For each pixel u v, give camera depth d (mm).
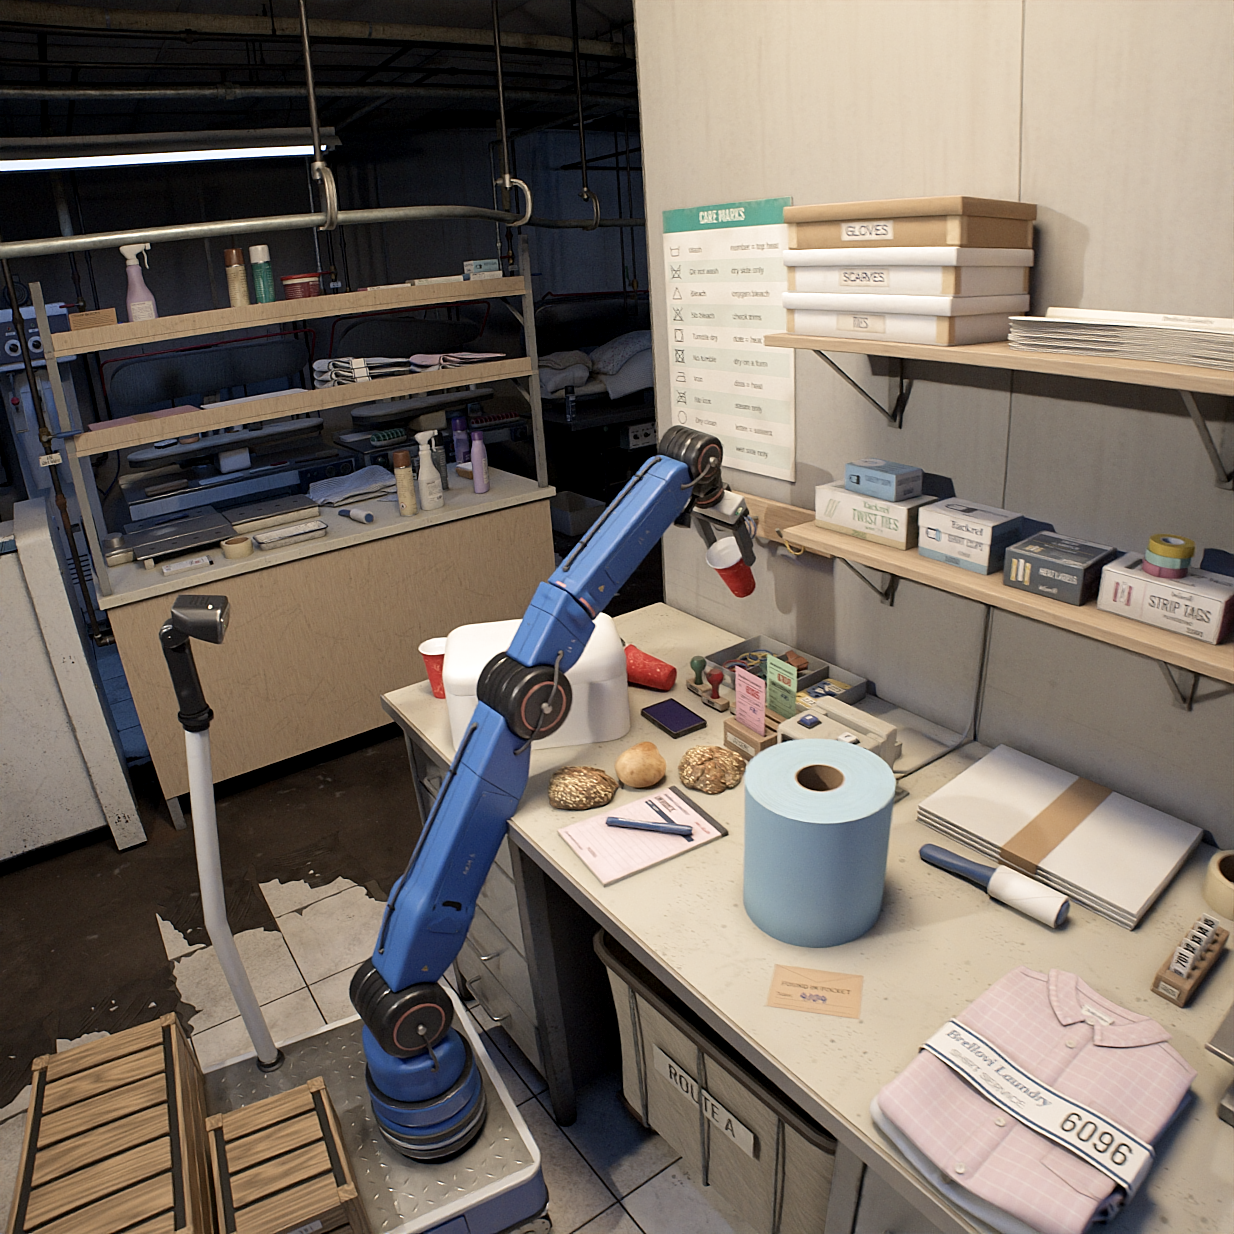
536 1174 1378
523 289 3044
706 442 1397
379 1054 1327
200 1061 1890
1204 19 873
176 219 4795
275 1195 1210
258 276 2571
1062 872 1075
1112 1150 672
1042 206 1105
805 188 1443
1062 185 1071
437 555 3137
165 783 2733
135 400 4436
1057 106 1041
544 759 1505
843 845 977
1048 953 980
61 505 2332
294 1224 1162
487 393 5470
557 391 5547
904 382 1395
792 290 1257
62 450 4060
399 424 5377
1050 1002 866
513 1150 1404
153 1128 1251
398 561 3051
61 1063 1369
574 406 5434
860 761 1078
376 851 2694
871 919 1054
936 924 1053
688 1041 1305
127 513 5107
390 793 3003
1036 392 1200
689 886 1169
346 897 2477
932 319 1070
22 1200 1146
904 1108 744
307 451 5016
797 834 982
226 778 2863
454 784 1321
